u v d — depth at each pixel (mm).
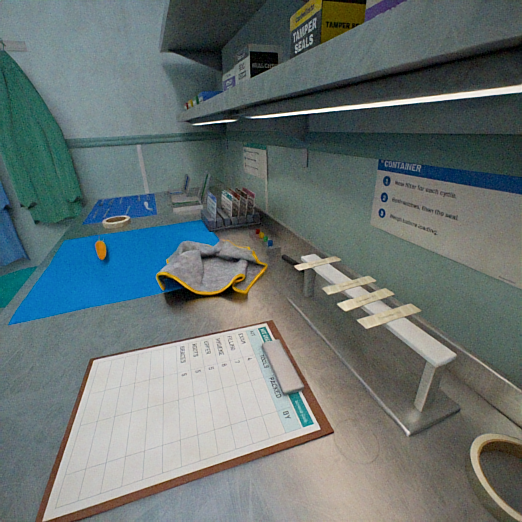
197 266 672
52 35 1288
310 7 409
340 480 287
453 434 325
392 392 369
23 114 1307
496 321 405
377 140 547
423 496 272
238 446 318
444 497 271
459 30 154
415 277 527
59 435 341
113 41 1371
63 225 1601
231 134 1472
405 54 187
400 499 271
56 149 1385
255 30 994
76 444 327
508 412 341
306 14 422
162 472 297
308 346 464
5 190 1446
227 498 277
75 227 1097
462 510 261
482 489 263
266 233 953
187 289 643
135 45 1406
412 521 256
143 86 1483
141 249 866
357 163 623
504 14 134
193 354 452
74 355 463
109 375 418
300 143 827
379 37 204
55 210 1494
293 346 466
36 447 329
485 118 373
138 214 1221
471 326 441
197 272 662
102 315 562
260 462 305
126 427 343
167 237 952
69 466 305
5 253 1487
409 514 260
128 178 1627
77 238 979
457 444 314
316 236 849
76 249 886
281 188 1024
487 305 412
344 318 514
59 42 1305
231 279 627
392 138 513
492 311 407
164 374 417
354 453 310
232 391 386
